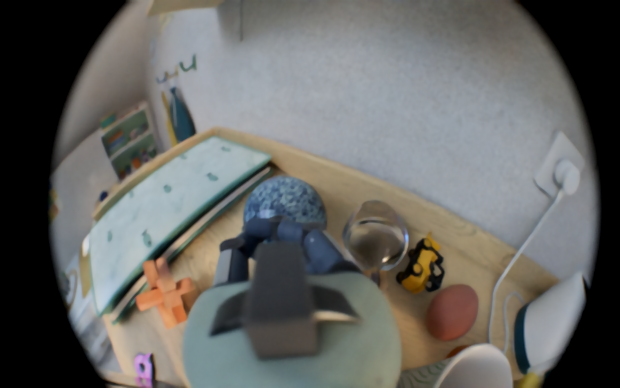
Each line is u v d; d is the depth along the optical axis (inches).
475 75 4.62
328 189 12.02
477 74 4.53
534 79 2.52
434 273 7.96
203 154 11.92
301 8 6.23
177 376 3.42
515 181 5.73
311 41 7.49
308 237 4.48
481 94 4.95
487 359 2.11
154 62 16.78
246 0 6.52
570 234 3.36
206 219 8.83
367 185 10.19
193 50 11.42
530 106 3.41
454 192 8.46
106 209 6.80
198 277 7.00
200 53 11.34
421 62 5.76
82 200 17.71
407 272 7.33
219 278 3.05
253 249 5.14
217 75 12.22
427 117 7.21
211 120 16.73
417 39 5.13
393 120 8.29
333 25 6.41
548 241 5.03
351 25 6.06
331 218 10.54
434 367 2.61
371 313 2.02
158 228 6.65
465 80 5.07
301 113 10.89
